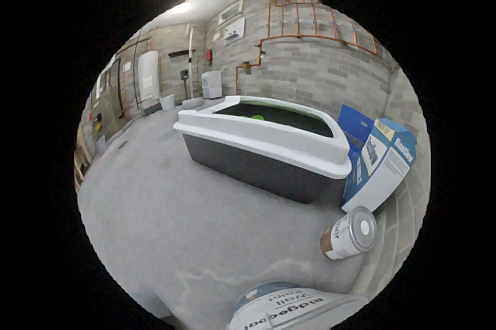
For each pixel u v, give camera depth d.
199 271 0.153
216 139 0.239
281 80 1.019
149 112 1.400
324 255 0.174
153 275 0.095
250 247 0.213
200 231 0.230
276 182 0.281
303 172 0.222
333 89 0.674
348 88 0.552
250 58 1.080
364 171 0.210
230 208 0.287
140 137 0.642
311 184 0.235
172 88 1.763
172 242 0.190
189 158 0.434
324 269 0.151
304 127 0.475
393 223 0.093
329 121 0.299
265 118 0.537
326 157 0.181
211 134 0.245
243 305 0.069
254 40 0.825
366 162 0.215
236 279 0.152
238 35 0.853
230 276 0.156
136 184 0.298
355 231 0.120
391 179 0.112
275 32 0.588
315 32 0.316
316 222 0.255
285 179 0.259
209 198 0.304
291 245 0.214
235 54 1.179
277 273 0.164
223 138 0.231
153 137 0.609
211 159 0.343
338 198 0.309
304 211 0.283
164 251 0.164
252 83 1.336
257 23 0.561
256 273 0.165
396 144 0.083
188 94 2.169
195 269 0.154
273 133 0.197
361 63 0.276
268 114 0.518
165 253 0.161
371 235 0.100
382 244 0.092
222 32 0.939
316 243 0.210
